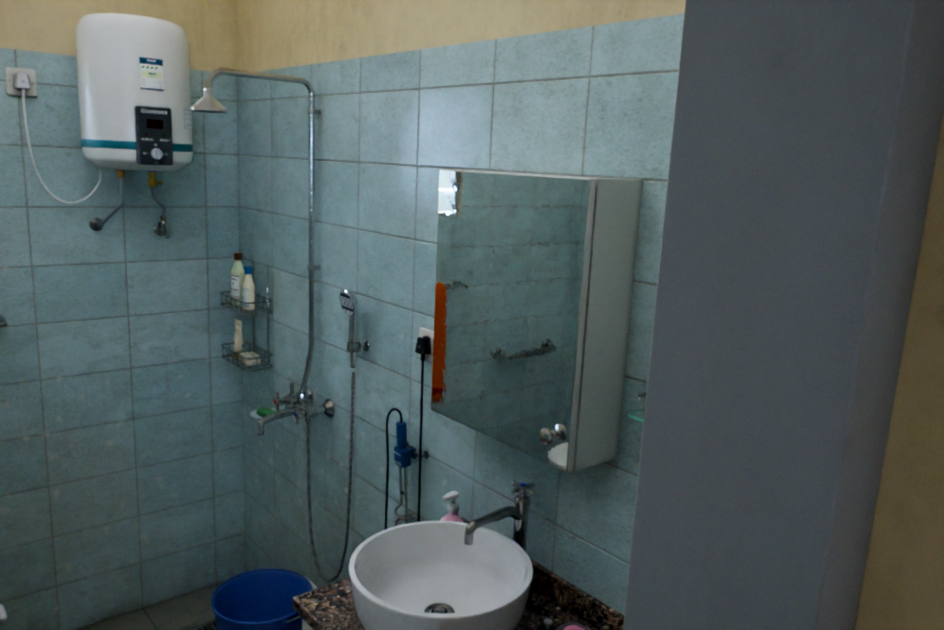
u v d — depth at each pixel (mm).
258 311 2814
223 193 2931
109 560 2921
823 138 331
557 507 1755
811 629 359
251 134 2824
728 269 373
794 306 349
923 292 352
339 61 2296
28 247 2543
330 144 2386
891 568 376
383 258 2216
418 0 1976
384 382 2280
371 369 2330
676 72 1396
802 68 335
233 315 3053
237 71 2215
